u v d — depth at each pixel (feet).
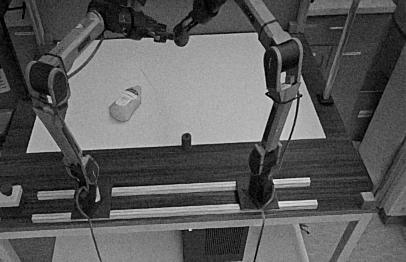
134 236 6.361
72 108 4.973
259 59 5.548
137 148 4.506
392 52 8.579
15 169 4.346
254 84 5.193
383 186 3.655
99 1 3.110
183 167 4.306
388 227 7.335
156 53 5.705
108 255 6.153
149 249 6.203
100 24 3.064
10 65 7.610
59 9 5.657
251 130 4.642
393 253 6.993
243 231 5.437
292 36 5.910
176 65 5.505
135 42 5.902
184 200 4.021
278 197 4.017
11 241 7.339
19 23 6.104
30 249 7.222
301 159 4.338
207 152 4.439
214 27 5.963
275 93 2.926
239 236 5.521
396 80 6.692
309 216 3.992
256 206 3.823
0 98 7.933
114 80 5.321
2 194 3.879
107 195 3.965
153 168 4.307
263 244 6.211
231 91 5.112
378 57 9.171
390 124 6.913
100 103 5.022
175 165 4.327
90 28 2.979
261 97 5.021
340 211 3.903
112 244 6.276
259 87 5.150
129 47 5.821
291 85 2.969
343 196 4.005
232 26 5.964
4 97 7.941
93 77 5.375
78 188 3.681
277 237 6.285
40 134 4.686
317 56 6.757
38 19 5.658
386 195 3.747
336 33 6.455
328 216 4.007
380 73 8.163
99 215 3.813
